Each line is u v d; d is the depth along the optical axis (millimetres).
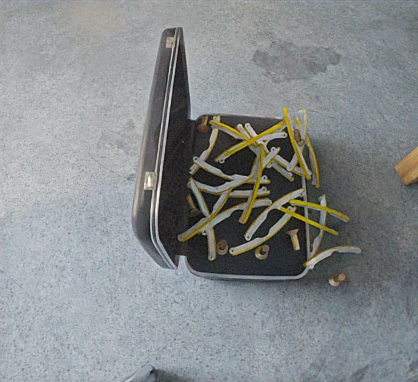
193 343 702
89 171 872
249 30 1141
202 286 757
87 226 806
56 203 828
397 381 672
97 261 770
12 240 780
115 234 801
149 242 466
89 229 803
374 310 743
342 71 1077
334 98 1020
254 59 1076
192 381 667
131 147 908
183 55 700
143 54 1066
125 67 1038
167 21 1146
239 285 761
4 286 731
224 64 1059
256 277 711
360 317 735
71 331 699
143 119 950
